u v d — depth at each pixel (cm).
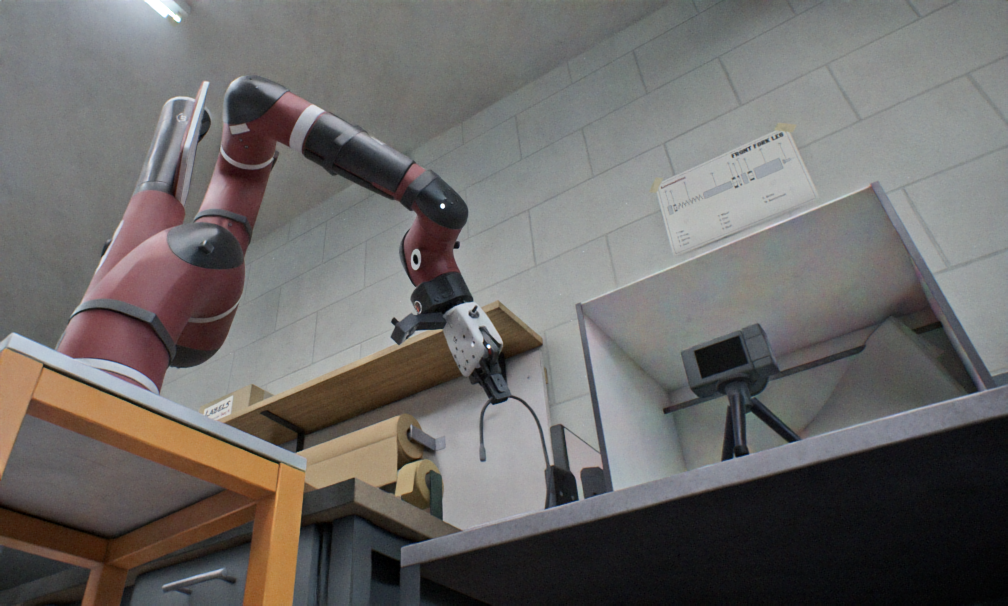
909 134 167.6
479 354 126.2
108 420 68.9
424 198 129.2
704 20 229.5
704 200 193.1
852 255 130.2
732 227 183.5
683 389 164.0
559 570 106.6
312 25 252.1
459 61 262.5
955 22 175.3
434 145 286.1
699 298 139.8
